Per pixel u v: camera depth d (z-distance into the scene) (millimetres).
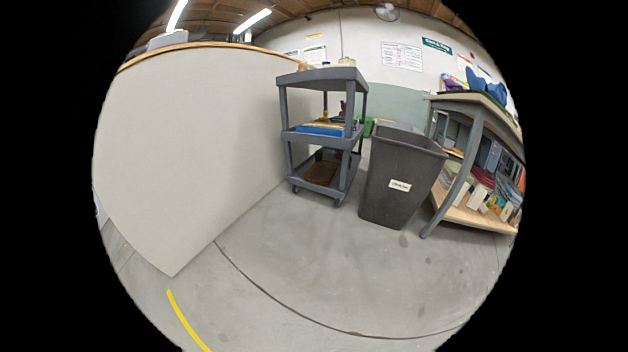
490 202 270
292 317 320
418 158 423
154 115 234
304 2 1159
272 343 189
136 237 161
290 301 390
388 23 1084
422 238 562
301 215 851
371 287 412
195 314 190
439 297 202
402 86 1837
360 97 2444
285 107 690
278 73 785
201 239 552
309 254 608
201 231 554
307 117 1320
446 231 536
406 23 844
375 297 362
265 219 820
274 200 984
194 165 486
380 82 2045
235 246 624
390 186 564
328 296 408
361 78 520
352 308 340
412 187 495
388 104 2205
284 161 1166
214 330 160
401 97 1972
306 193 1049
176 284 284
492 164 709
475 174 454
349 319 294
